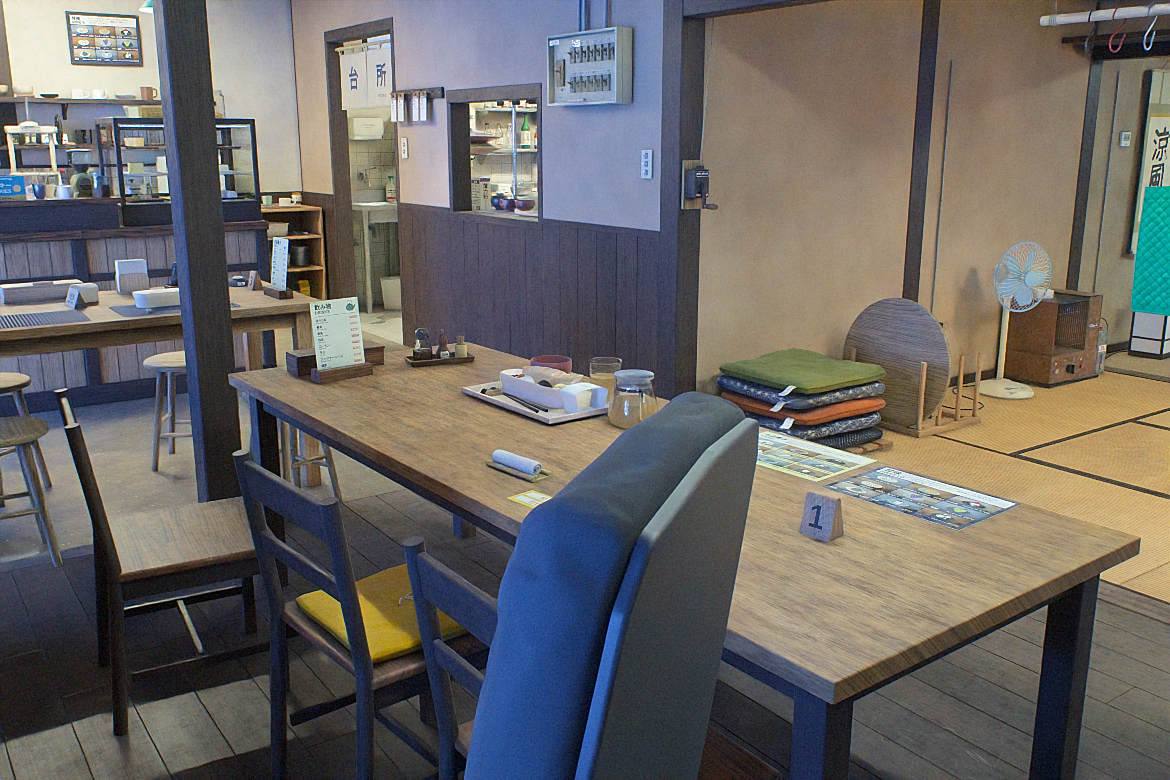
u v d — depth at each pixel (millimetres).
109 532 2245
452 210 5960
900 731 2358
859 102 4832
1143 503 3827
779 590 1557
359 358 2971
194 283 3271
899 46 4914
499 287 5638
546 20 4942
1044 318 5559
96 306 3749
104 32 6908
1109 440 4623
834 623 1451
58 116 6518
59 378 5141
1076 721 1839
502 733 582
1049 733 1845
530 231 5305
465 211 5965
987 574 1613
